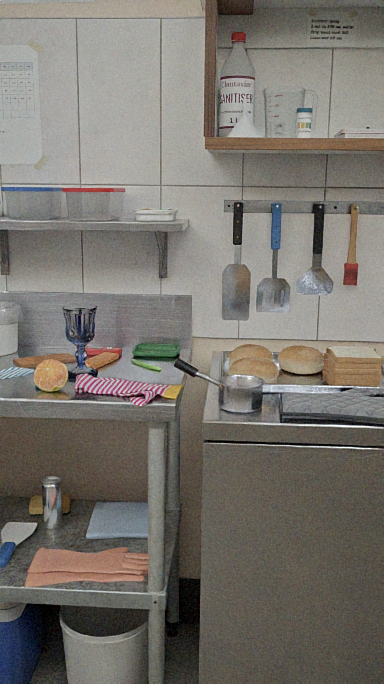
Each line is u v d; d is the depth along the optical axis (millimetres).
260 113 1734
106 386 1485
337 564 1345
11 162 1802
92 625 1914
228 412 1346
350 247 1755
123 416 1411
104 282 1861
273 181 1770
